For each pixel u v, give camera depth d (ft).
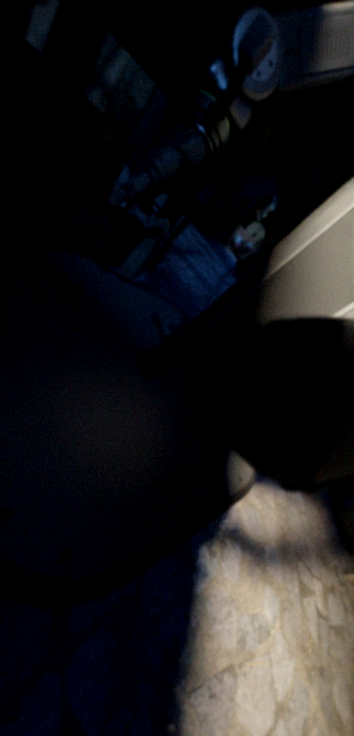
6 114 1.033
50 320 0.685
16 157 1.240
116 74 6.515
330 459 0.187
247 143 2.184
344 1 8.149
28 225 2.032
